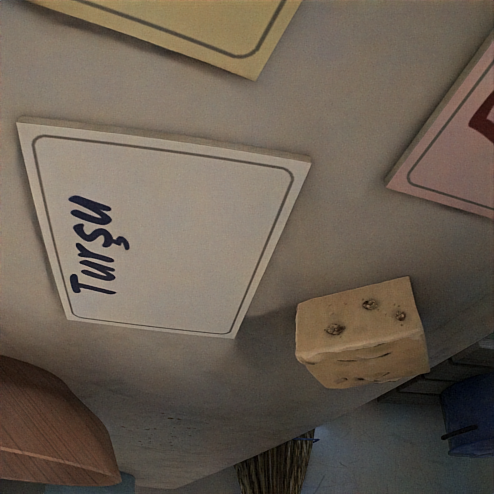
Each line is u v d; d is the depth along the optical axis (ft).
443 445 2.951
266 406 0.760
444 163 0.279
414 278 0.412
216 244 0.354
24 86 0.236
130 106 0.253
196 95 0.248
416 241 0.363
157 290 0.413
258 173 0.290
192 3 0.194
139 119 0.261
